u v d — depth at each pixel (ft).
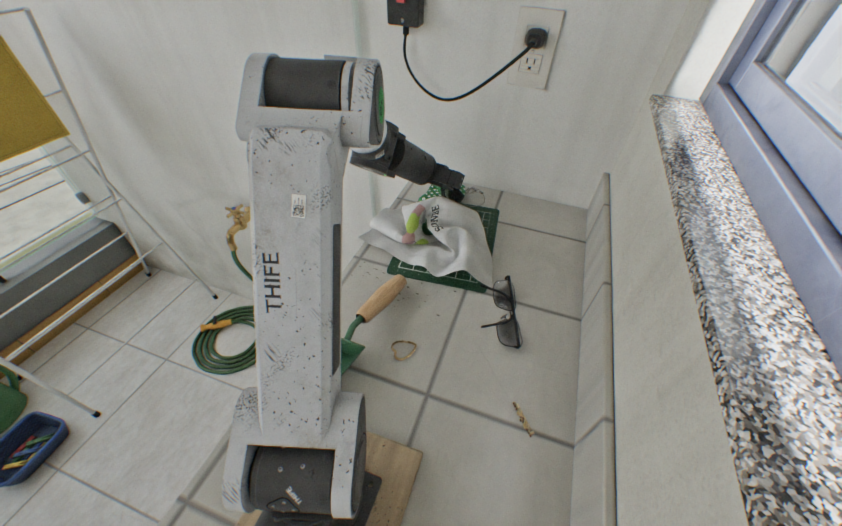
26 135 2.906
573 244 2.228
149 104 3.250
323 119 0.760
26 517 3.413
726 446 0.660
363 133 0.771
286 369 0.781
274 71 0.800
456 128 2.423
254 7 2.321
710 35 1.449
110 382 4.375
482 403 1.494
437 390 1.527
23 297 4.369
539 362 1.639
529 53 1.963
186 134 3.358
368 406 1.468
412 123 2.507
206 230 4.420
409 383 1.545
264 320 0.762
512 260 2.108
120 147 3.844
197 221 4.347
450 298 1.887
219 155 3.404
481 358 1.643
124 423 4.045
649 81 1.886
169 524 1.172
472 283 1.953
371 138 0.806
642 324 1.168
